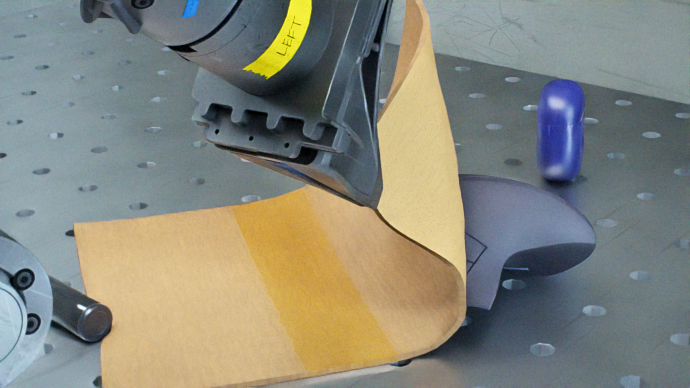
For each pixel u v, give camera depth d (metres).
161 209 0.802
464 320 0.663
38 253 0.747
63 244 0.758
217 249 0.736
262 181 0.841
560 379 0.600
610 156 0.871
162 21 0.462
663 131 0.906
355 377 0.608
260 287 0.690
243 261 0.721
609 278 0.696
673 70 1.578
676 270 0.702
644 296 0.675
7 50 1.149
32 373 0.620
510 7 1.717
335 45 0.513
